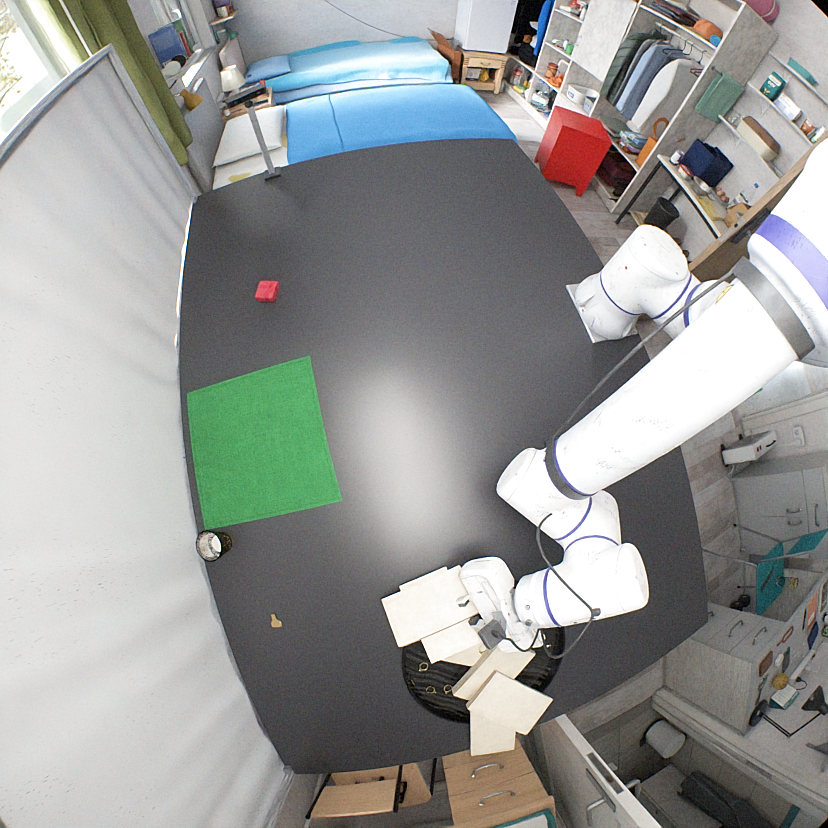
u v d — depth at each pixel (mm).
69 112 248
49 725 122
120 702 249
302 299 783
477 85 2416
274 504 670
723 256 1057
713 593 1405
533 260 829
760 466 1442
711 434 1655
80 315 395
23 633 163
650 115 1225
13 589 174
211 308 778
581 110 1780
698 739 752
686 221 1697
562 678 582
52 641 200
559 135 1606
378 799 593
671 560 645
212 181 1411
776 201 599
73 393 372
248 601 618
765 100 539
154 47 590
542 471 437
